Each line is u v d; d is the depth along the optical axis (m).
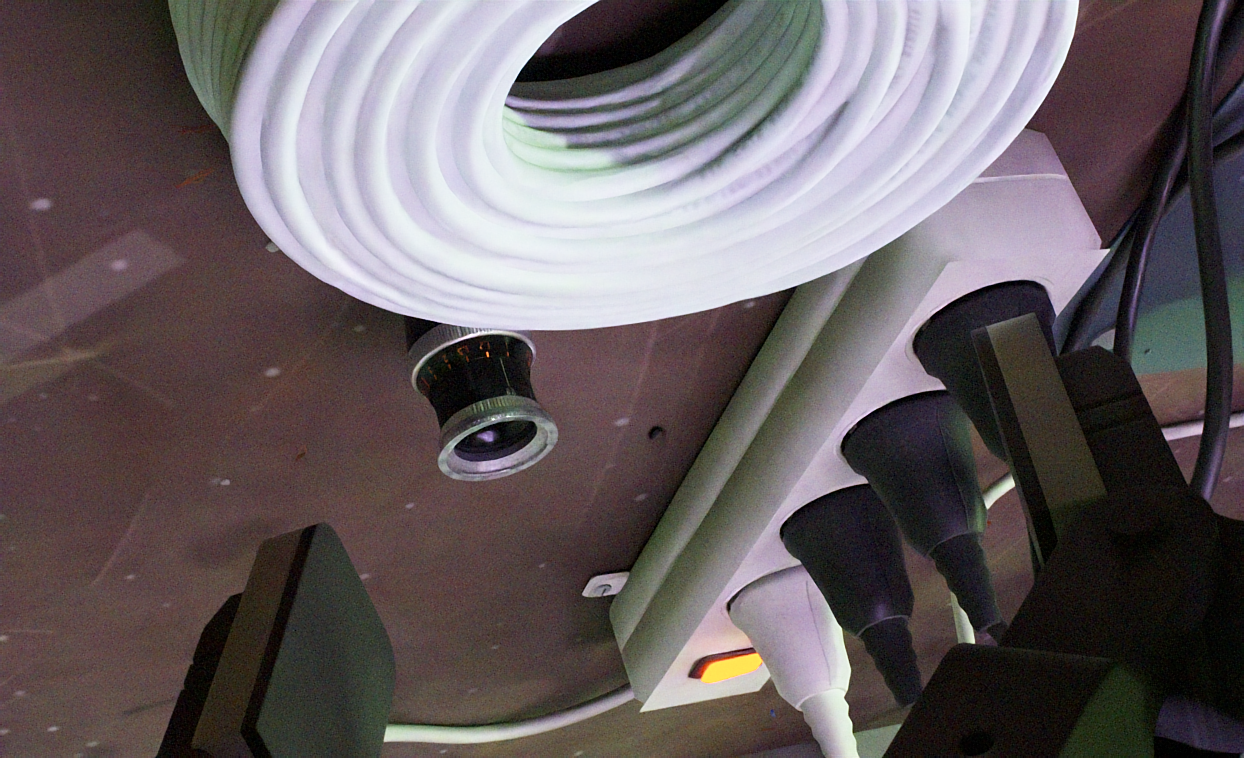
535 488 0.587
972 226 0.459
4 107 0.370
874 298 0.484
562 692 0.755
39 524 0.515
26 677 0.596
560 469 0.581
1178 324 0.621
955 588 0.502
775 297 0.528
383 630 0.204
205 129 0.393
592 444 0.573
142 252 0.423
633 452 0.586
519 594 0.656
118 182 0.400
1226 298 0.430
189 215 0.417
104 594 0.562
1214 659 0.141
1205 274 0.432
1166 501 0.145
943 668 0.129
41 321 0.434
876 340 0.486
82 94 0.373
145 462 0.503
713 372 0.556
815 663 0.587
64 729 0.640
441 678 0.703
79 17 0.355
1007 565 0.784
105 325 0.443
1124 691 0.126
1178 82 0.493
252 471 0.525
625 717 0.806
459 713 0.741
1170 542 0.141
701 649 0.638
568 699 0.764
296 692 0.175
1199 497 0.144
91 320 0.440
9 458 0.481
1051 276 0.477
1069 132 0.498
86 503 0.513
